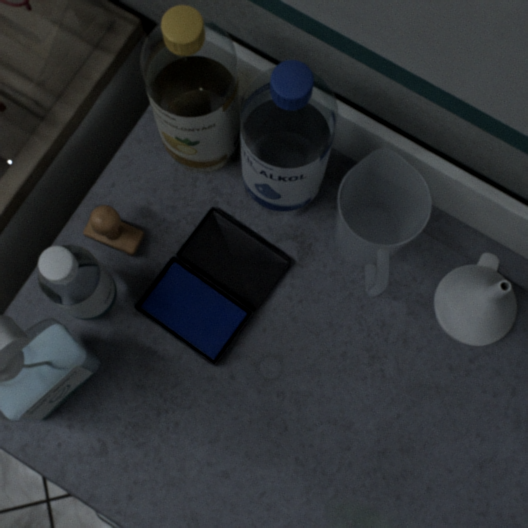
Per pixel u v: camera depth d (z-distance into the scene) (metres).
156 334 0.817
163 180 0.857
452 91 0.694
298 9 0.717
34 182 0.856
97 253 0.837
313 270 0.835
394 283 0.832
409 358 0.814
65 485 0.781
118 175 0.858
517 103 0.655
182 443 0.792
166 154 0.864
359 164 0.863
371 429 0.797
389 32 0.667
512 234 0.804
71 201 0.982
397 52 0.688
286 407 0.801
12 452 0.788
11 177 0.835
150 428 0.795
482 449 0.793
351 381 0.808
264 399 0.803
